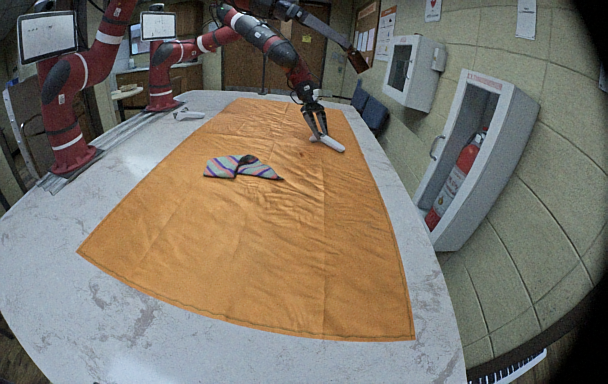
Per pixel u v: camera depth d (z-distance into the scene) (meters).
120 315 0.239
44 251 0.282
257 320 0.276
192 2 2.742
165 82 0.987
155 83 0.955
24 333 0.118
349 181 0.607
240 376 0.198
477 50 0.490
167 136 0.803
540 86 0.215
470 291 0.461
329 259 0.380
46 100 0.358
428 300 0.283
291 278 0.344
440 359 0.179
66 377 0.107
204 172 0.579
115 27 0.452
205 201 0.498
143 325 0.237
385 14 1.454
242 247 0.395
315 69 3.491
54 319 0.179
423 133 1.014
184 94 1.450
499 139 0.344
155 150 0.700
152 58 0.866
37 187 0.451
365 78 2.207
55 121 0.418
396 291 0.310
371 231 0.442
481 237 0.490
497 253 0.390
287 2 0.335
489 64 0.440
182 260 0.355
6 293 0.150
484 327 0.318
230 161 0.609
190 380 0.182
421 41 0.748
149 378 0.168
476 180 0.430
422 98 0.917
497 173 0.396
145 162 0.629
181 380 0.179
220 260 0.366
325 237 0.427
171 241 0.388
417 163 1.066
